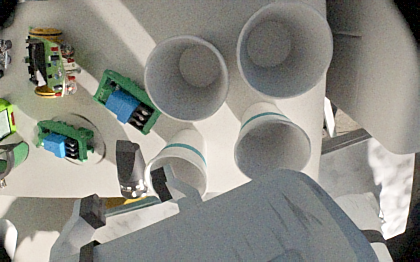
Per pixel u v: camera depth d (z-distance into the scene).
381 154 0.434
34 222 0.899
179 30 0.232
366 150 0.435
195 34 0.232
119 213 0.662
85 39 0.248
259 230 0.083
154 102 0.187
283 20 0.195
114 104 0.237
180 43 0.191
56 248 0.099
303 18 0.159
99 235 0.741
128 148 0.288
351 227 0.071
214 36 0.231
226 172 0.324
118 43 0.247
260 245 0.078
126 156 0.291
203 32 0.230
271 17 0.190
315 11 0.136
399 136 0.192
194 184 0.268
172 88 0.222
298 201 0.089
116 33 0.241
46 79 0.252
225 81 0.176
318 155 0.288
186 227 0.090
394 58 0.176
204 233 0.086
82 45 0.252
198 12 0.220
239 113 0.273
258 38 0.222
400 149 0.197
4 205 0.758
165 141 0.309
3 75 0.279
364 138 0.429
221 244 0.081
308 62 0.181
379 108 0.216
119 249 0.086
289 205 0.089
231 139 0.293
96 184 0.377
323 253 0.069
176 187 0.120
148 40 0.241
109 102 0.237
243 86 0.254
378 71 0.208
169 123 0.293
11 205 0.794
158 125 0.297
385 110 0.205
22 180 0.413
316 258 0.069
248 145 0.259
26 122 0.328
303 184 0.094
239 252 0.078
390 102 0.194
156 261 0.080
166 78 0.216
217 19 0.221
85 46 0.252
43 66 0.241
